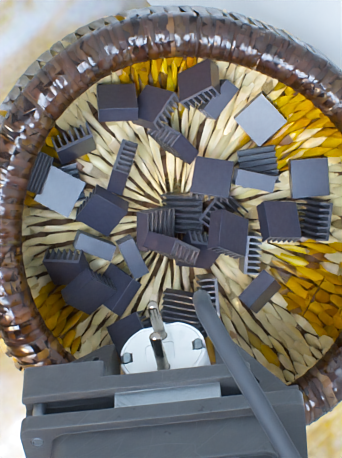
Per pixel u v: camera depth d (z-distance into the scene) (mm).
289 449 293
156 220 632
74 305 633
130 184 651
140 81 647
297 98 642
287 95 645
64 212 630
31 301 564
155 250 622
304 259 668
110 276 645
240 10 663
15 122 551
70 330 649
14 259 557
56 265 631
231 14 588
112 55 553
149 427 448
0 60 649
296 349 650
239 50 561
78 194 630
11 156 550
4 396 671
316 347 640
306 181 650
